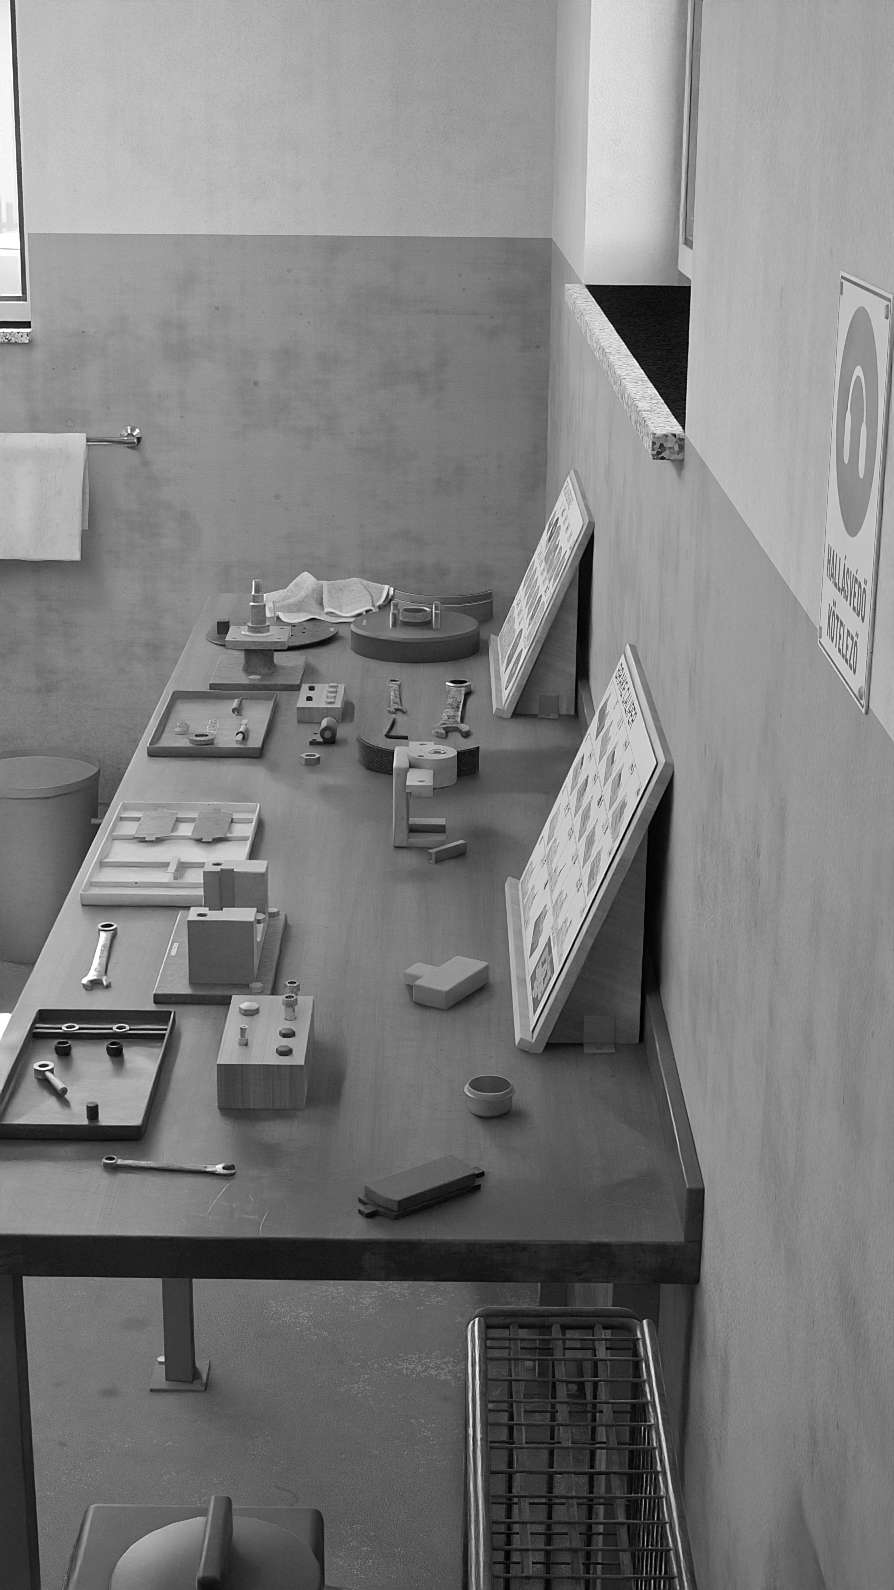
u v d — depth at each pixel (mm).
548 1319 1315
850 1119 1160
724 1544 1639
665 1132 1964
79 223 4616
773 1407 1411
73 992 2289
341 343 4691
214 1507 958
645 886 2349
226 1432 3090
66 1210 1845
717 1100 1719
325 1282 3484
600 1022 2172
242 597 4057
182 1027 2207
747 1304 1537
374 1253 1809
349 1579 2786
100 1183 1891
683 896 1978
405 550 4827
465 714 3318
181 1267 1814
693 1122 1879
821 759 1263
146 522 4809
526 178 4587
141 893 2525
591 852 2225
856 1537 1125
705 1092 1797
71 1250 1809
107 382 4717
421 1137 1982
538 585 3460
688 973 1931
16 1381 1870
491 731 3232
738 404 1639
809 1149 1288
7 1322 1853
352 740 3180
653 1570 1263
